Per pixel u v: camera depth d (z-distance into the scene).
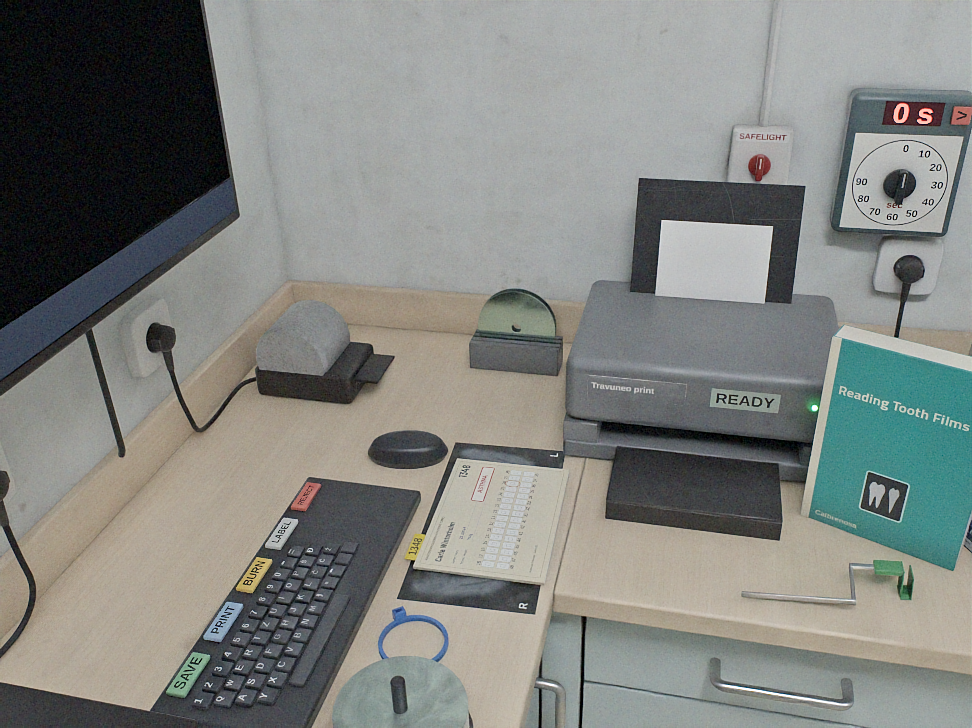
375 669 0.836
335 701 0.806
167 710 0.830
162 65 0.962
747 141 1.233
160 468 1.192
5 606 0.934
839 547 1.024
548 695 1.100
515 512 1.085
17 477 0.957
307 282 1.533
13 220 0.774
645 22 1.218
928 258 1.265
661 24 1.214
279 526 1.047
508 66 1.288
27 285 0.797
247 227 1.394
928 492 0.964
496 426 1.259
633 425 1.202
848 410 0.982
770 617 0.934
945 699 0.971
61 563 1.014
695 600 0.958
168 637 0.931
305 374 1.308
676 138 1.283
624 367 1.108
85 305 0.876
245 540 1.061
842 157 1.209
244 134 1.359
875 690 0.987
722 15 1.192
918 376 0.919
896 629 0.915
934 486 0.957
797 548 1.025
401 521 1.058
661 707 1.077
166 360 1.157
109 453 1.102
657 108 1.269
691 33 1.211
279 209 1.487
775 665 1.003
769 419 1.094
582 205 1.363
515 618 0.942
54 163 0.816
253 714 0.824
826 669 0.989
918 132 1.164
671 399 1.111
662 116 1.272
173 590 0.991
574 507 1.102
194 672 0.861
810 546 1.027
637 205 1.255
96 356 1.019
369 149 1.399
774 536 1.034
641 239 1.265
